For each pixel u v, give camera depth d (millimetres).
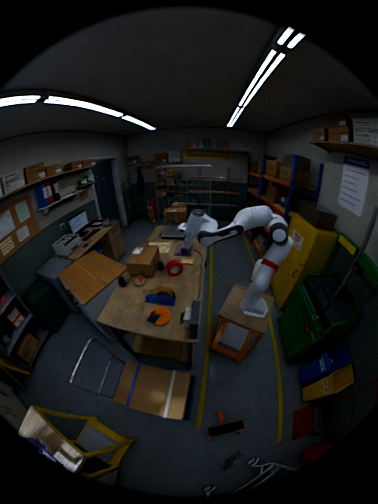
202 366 1317
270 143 2764
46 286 1435
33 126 745
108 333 1420
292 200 1907
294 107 986
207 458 391
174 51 382
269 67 380
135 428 683
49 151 1363
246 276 2470
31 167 1024
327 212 1093
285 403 765
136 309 1007
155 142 3477
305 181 1500
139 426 711
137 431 656
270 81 624
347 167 788
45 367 976
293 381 955
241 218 719
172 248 1668
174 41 258
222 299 2098
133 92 1020
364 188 623
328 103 485
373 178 460
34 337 1104
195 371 1272
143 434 635
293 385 914
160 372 968
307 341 941
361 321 613
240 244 3345
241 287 1238
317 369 763
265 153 3191
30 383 656
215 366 1306
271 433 505
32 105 365
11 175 757
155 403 735
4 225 915
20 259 1233
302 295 1194
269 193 2482
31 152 1038
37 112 534
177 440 604
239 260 2852
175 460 378
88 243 2090
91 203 2732
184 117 2283
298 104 862
